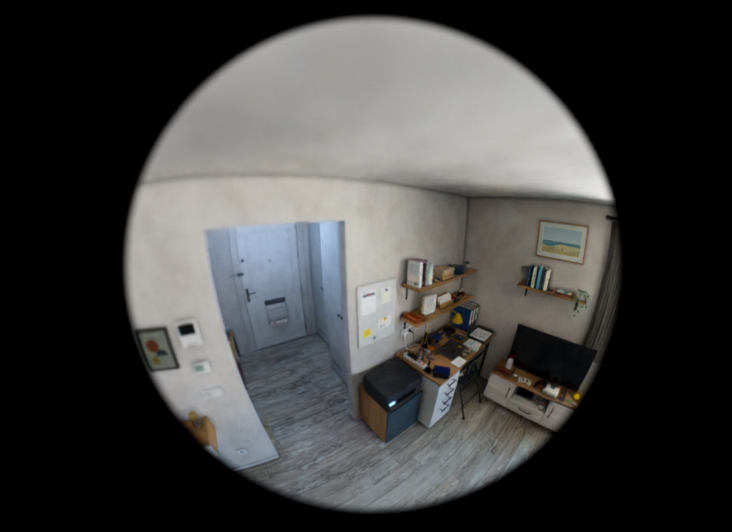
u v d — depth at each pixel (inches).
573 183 33.12
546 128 14.57
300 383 96.61
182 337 34.46
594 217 50.50
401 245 71.54
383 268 68.43
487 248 90.07
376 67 10.24
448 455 57.40
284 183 44.34
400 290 75.76
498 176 41.60
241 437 46.01
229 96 11.03
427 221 77.84
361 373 72.14
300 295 133.32
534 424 61.16
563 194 49.17
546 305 70.16
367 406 69.85
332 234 83.98
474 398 84.18
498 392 74.90
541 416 57.36
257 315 117.21
